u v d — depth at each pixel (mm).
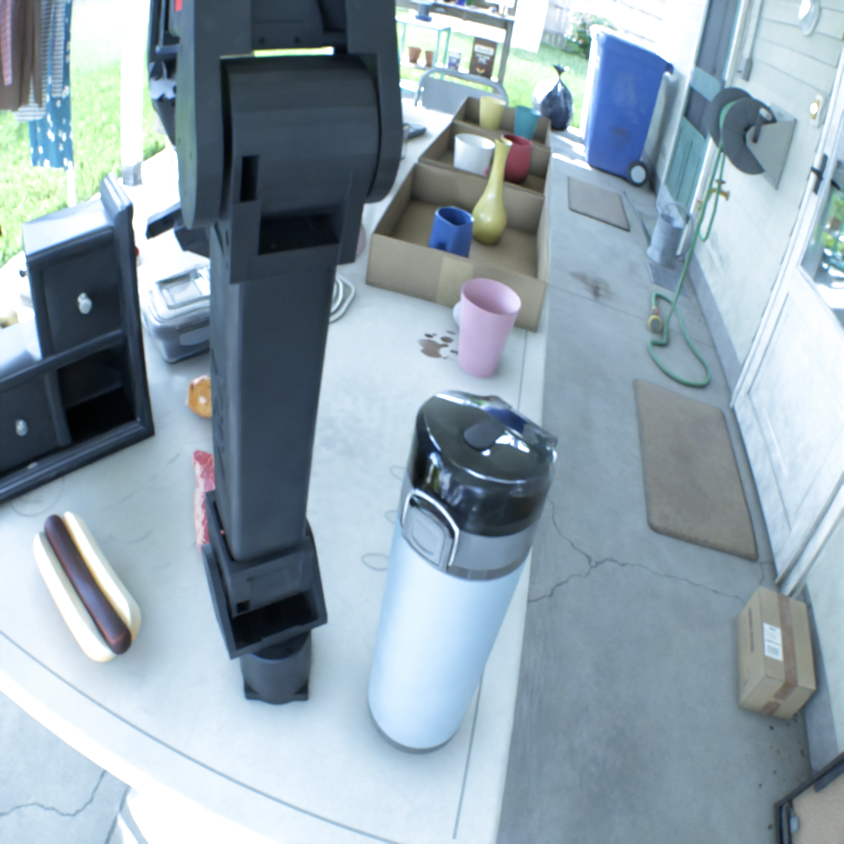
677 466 1961
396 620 346
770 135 2033
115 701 396
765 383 2051
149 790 366
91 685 398
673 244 3236
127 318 522
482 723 455
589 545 1659
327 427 671
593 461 1924
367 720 441
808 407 1675
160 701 409
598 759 1193
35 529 484
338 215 233
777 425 1891
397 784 407
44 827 813
